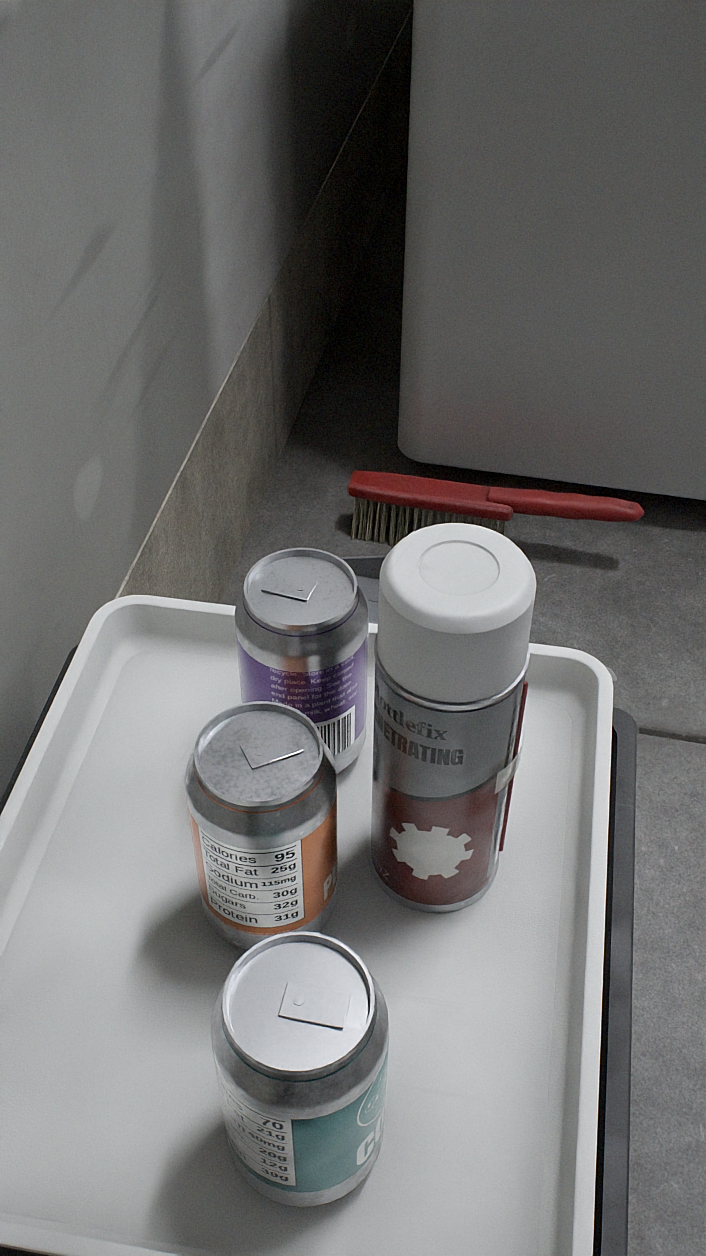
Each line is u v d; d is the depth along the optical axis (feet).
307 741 1.769
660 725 3.538
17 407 2.257
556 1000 1.910
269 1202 1.695
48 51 2.165
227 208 3.351
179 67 2.822
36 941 1.975
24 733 2.514
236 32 3.197
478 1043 1.861
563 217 3.458
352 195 4.979
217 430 3.555
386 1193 1.705
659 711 3.569
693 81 3.140
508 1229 1.674
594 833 2.029
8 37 2.017
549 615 3.842
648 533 4.121
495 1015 1.893
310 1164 1.552
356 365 4.807
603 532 4.122
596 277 3.562
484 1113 1.786
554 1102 1.794
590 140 3.295
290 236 4.092
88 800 2.172
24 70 2.088
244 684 2.067
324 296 4.736
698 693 3.619
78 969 1.941
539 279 3.602
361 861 2.088
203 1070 1.827
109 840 2.113
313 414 4.576
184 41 2.829
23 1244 1.573
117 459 2.807
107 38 2.404
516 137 3.329
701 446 3.884
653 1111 2.741
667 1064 2.818
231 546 3.910
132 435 2.881
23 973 1.935
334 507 4.200
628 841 2.138
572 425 3.926
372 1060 1.468
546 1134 1.764
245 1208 1.689
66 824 2.135
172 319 3.038
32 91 2.128
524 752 2.258
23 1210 1.684
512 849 2.108
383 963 1.954
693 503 4.234
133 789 2.190
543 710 2.330
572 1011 1.871
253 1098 1.449
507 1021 1.887
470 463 4.109
